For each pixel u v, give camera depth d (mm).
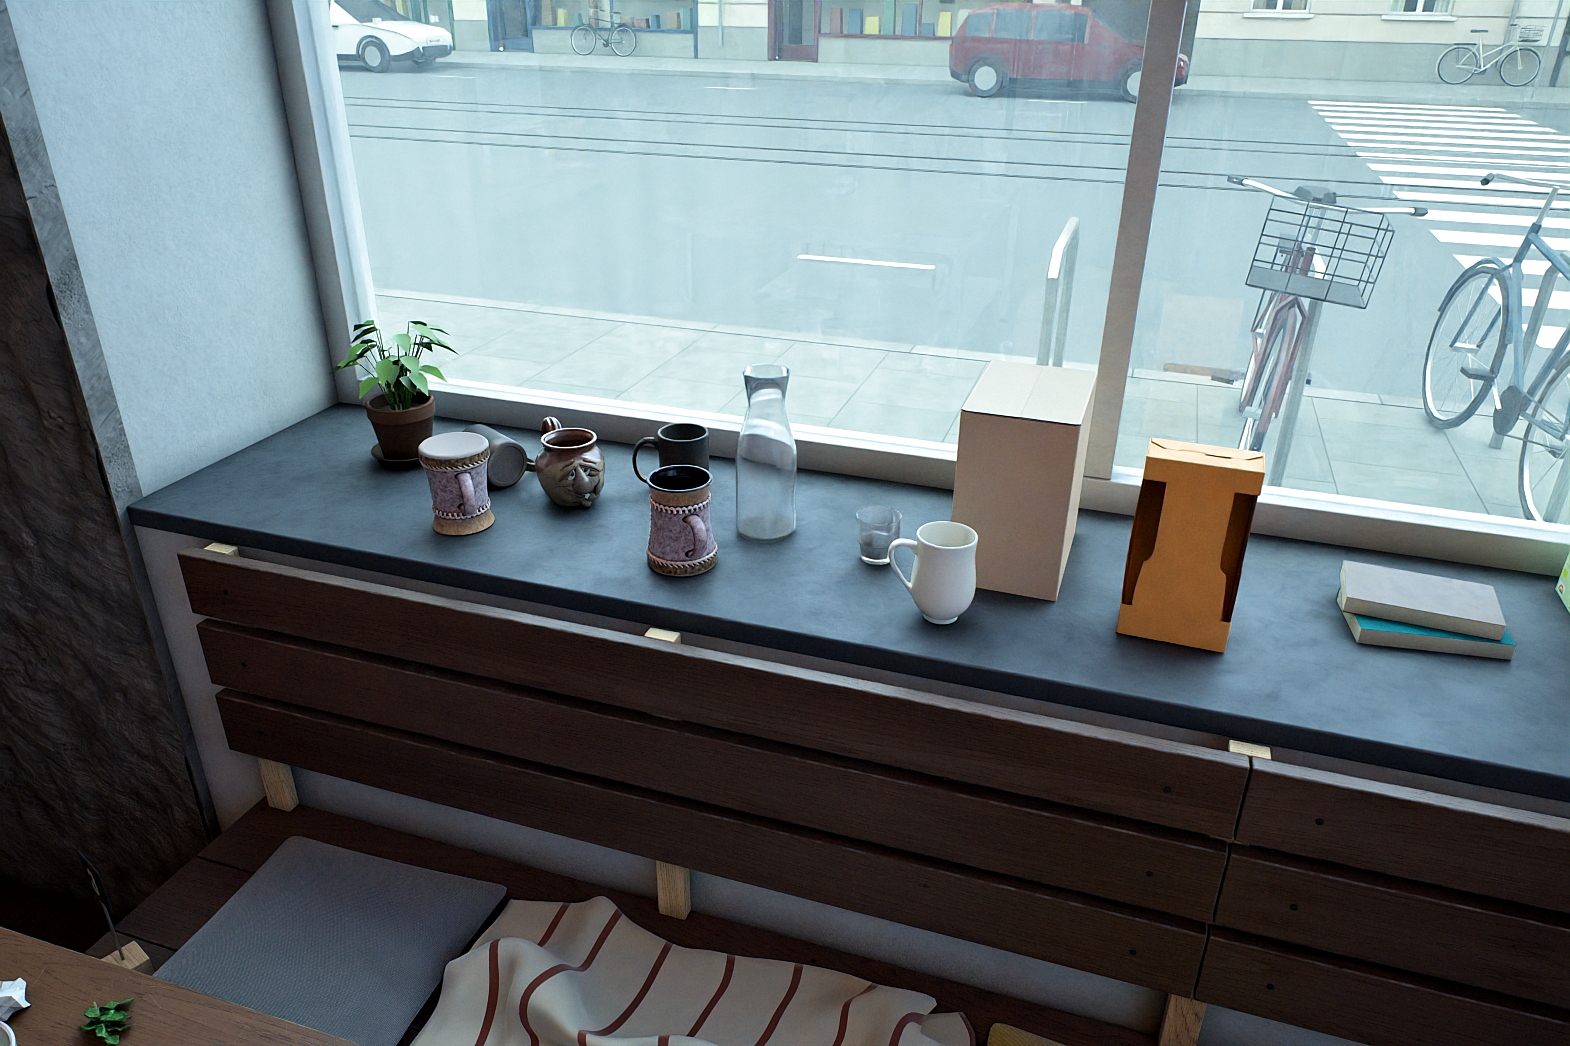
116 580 1766
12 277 1566
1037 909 1389
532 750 1563
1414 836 1179
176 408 1775
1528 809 1187
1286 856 1261
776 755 1420
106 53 1566
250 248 1870
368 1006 1443
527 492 1767
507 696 1533
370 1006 1443
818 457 1848
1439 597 1404
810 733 1386
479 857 1763
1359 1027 1307
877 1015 1439
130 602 1788
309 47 1854
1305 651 1368
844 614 1437
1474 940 1208
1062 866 1348
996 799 1344
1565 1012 1229
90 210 1580
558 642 1459
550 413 1985
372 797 1822
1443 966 1235
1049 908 1382
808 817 1448
